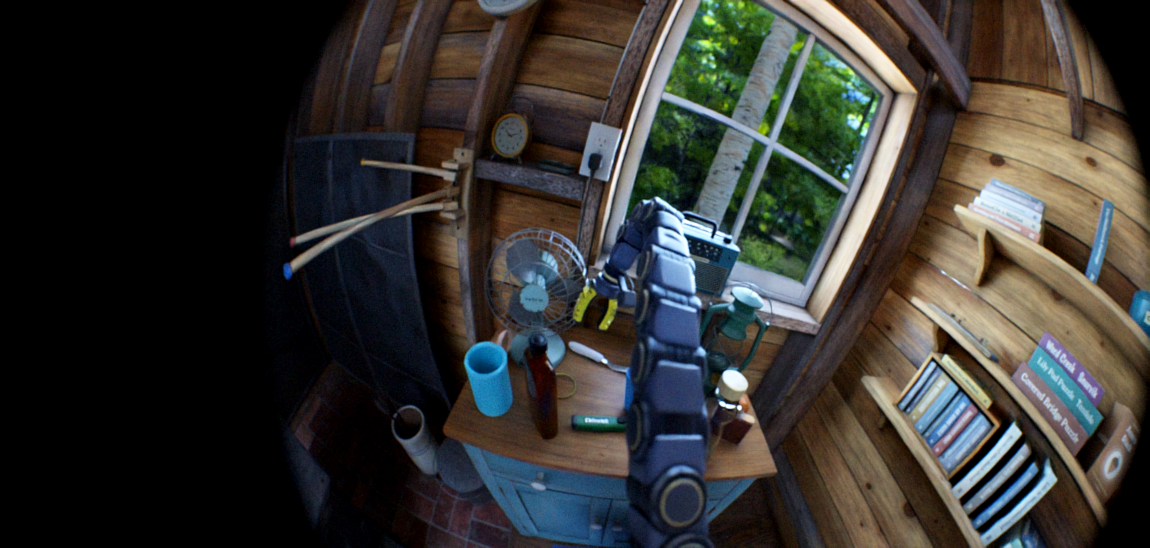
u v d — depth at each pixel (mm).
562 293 507
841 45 569
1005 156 432
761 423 1167
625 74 457
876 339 937
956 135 623
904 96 623
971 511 295
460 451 624
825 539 821
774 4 489
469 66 398
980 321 534
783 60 1558
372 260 395
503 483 426
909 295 824
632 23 488
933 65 491
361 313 433
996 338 469
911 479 608
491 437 347
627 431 202
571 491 470
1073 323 214
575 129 603
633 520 174
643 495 168
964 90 516
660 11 394
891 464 706
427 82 351
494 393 362
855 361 1014
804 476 1084
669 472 175
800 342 1036
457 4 252
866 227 785
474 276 607
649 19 400
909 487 602
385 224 378
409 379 625
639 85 479
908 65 512
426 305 689
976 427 389
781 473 1237
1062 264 206
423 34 217
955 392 478
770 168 9585
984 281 535
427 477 563
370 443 413
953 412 468
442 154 493
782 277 960
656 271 267
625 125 517
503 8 261
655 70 551
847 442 928
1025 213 317
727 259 740
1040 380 237
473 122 400
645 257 286
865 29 455
